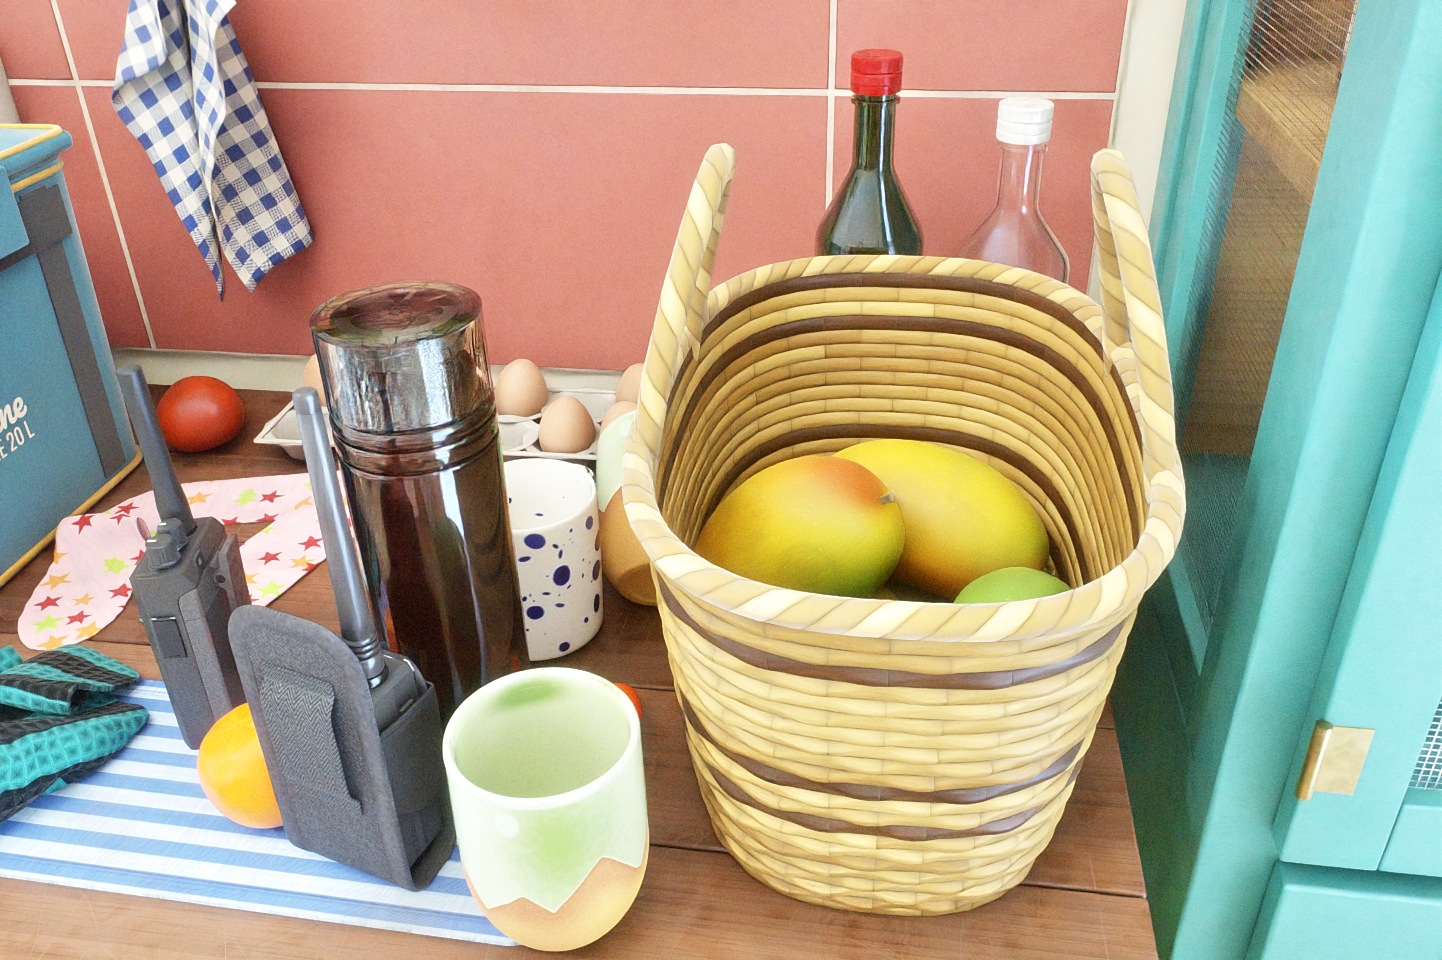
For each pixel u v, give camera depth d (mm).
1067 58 825
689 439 632
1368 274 454
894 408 746
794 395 738
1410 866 571
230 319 1039
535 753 558
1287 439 516
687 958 535
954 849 507
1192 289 771
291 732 518
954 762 473
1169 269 793
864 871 523
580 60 878
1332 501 504
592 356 1002
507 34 877
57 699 635
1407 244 446
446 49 889
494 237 961
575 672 535
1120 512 562
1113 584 427
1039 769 485
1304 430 495
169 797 623
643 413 517
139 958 542
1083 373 647
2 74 950
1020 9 814
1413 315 459
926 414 743
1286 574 526
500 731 541
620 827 497
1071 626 420
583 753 559
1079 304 649
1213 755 600
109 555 818
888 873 526
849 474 576
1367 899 586
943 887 530
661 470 563
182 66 866
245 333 1044
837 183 895
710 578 437
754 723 478
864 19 833
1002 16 818
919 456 631
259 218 939
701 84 873
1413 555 487
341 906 561
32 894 574
